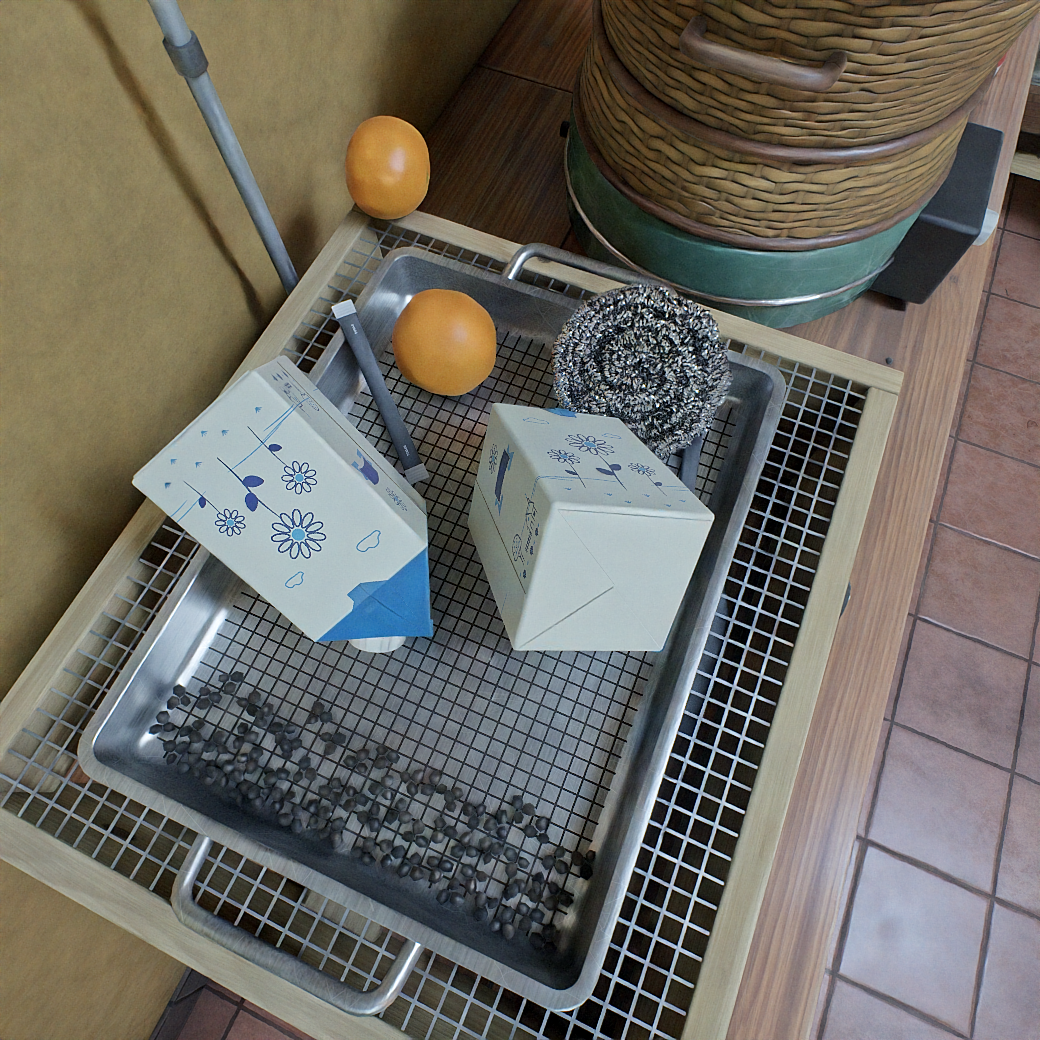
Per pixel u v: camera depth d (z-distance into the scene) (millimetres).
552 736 332
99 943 694
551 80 715
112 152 377
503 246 454
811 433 474
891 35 357
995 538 1278
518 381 410
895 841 1085
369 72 566
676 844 428
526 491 265
